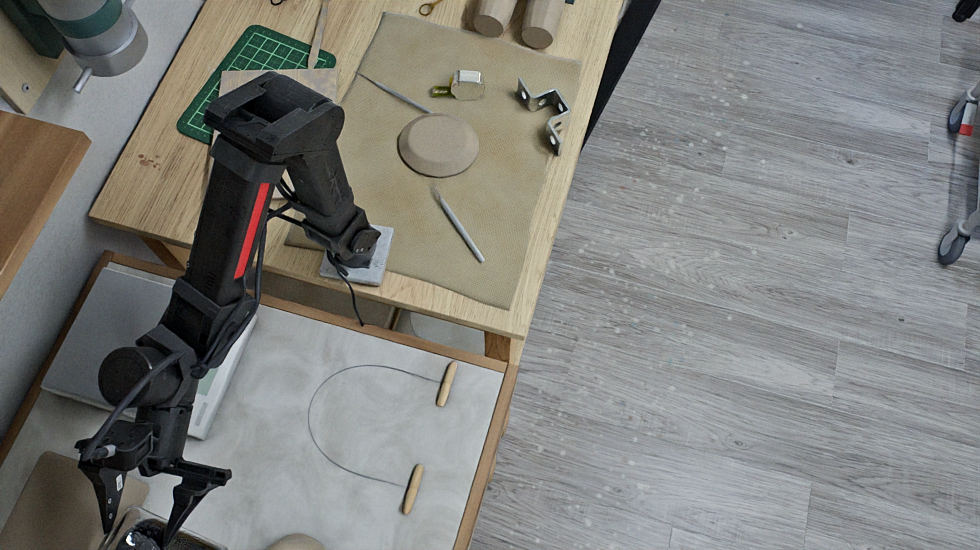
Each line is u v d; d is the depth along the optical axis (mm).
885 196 2199
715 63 2383
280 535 1107
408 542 1103
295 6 1381
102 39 953
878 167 2236
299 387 1192
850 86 2347
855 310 2066
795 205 2190
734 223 2169
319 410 1178
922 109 2313
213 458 1150
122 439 789
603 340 2037
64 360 1161
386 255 1172
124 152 1264
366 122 1283
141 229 1210
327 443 1158
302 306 1245
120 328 1180
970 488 1885
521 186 1233
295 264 1185
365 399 1184
